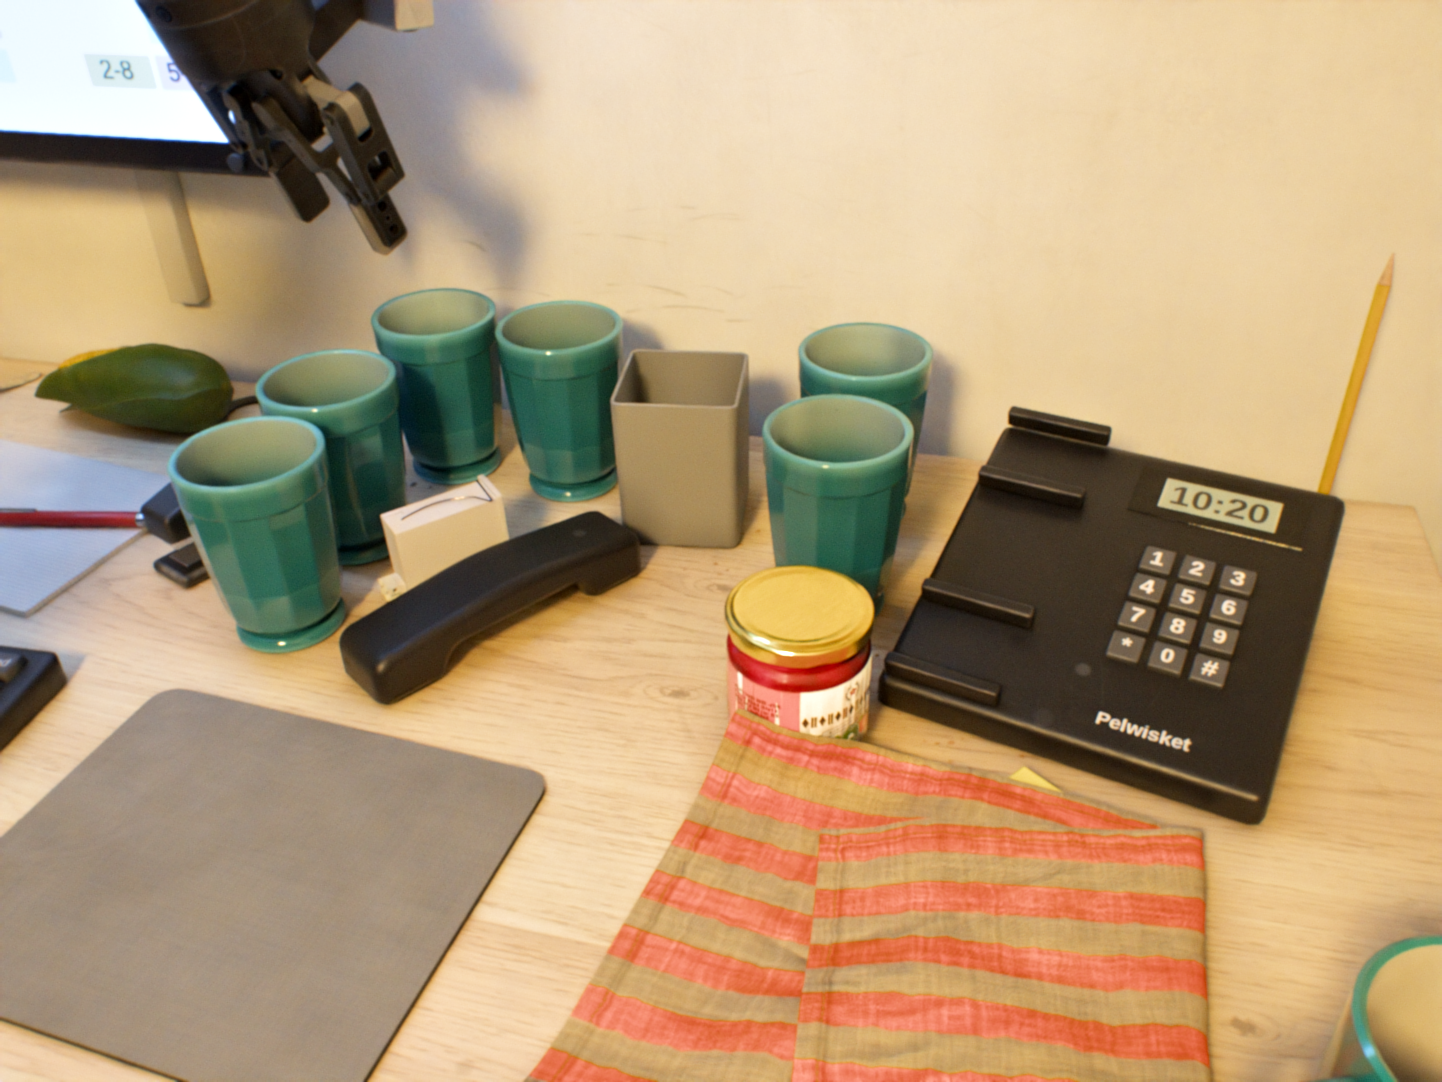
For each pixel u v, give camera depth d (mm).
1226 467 822
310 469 641
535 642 692
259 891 544
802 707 567
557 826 577
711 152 796
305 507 645
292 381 744
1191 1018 470
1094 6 693
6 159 805
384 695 642
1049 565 660
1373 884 537
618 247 849
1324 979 498
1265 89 694
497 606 670
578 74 790
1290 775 592
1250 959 506
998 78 727
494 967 513
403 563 709
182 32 580
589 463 798
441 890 542
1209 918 524
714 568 748
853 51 740
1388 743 608
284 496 632
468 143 836
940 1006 469
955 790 575
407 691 650
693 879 547
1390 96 680
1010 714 604
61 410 922
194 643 700
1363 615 693
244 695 661
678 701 648
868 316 829
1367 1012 407
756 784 589
